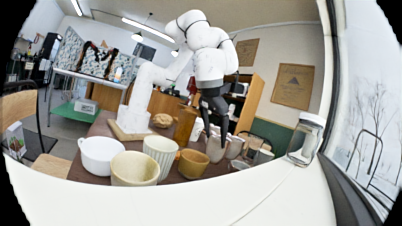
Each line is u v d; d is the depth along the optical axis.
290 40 1.417
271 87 1.631
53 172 0.205
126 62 2.058
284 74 1.478
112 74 1.948
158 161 0.208
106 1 1.420
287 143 1.328
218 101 0.319
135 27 3.034
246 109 1.588
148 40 3.980
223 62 0.284
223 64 0.287
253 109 1.701
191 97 2.586
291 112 1.357
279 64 1.536
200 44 0.305
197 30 0.293
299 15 1.114
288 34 1.439
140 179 0.192
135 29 3.185
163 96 2.964
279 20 1.478
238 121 1.572
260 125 1.675
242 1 1.387
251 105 1.639
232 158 0.494
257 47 1.895
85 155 0.143
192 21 0.305
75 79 2.628
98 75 1.767
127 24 2.813
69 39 0.753
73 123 1.265
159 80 0.462
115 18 2.358
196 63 0.285
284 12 1.235
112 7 1.749
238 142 0.476
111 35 3.005
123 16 2.297
